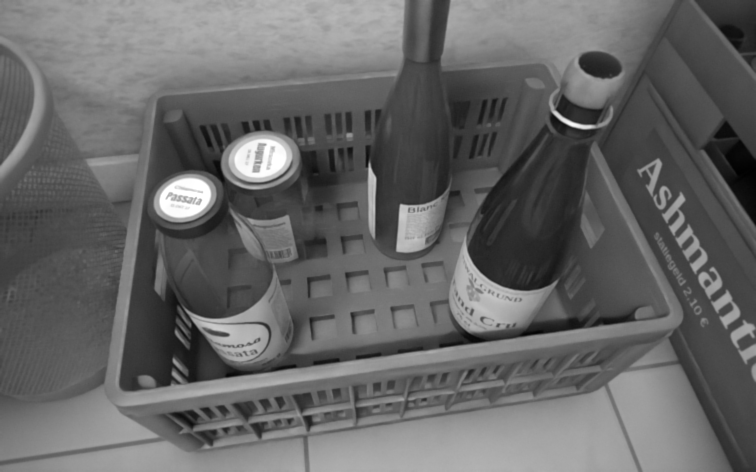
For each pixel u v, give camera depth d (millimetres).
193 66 483
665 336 366
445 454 461
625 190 566
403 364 333
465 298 455
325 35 476
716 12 471
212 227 307
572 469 456
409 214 482
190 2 430
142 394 319
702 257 460
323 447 463
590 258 461
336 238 574
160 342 402
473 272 417
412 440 467
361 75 490
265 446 462
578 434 473
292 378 326
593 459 461
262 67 495
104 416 475
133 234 385
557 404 488
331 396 386
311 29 468
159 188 312
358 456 459
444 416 480
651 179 519
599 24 512
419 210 478
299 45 481
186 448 428
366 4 456
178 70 484
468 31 496
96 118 516
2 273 535
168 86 497
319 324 529
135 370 349
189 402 326
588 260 465
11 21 421
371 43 491
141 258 383
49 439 463
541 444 467
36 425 469
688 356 492
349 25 471
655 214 519
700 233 459
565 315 524
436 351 338
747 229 406
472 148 643
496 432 473
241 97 485
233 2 436
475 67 500
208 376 485
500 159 618
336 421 453
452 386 412
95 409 478
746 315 417
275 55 486
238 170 450
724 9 470
